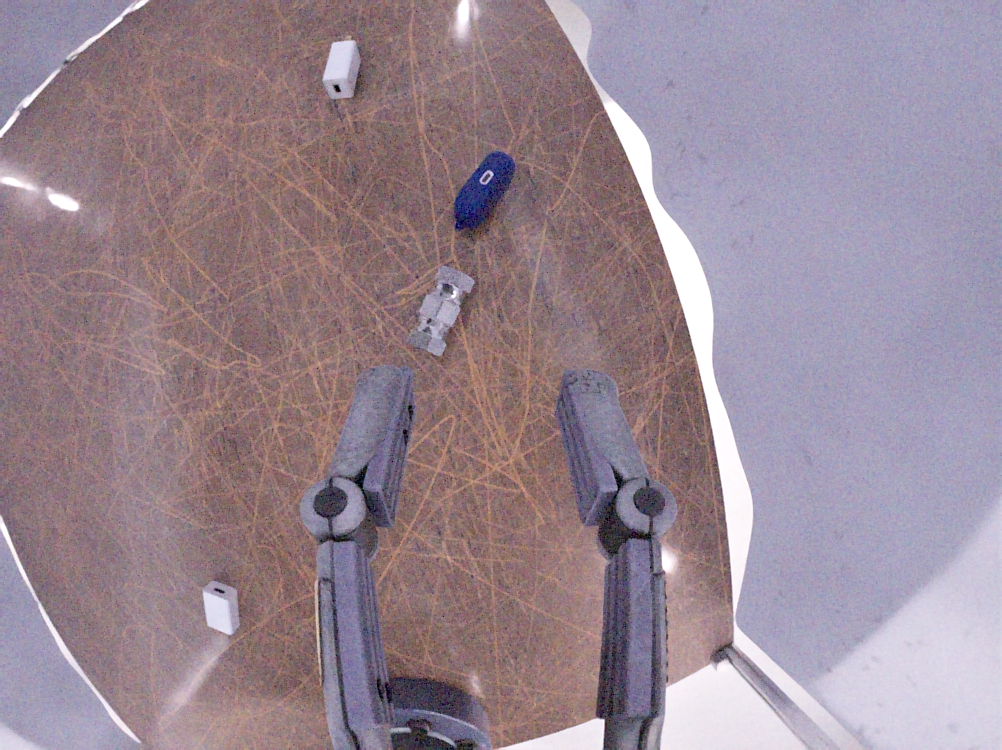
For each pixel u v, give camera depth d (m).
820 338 0.199
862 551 0.195
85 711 0.223
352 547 0.055
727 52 0.170
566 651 0.335
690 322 1.083
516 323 0.310
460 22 0.285
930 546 0.126
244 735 0.303
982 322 0.082
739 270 0.275
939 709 0.076
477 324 0.306
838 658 0.194
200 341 0.280
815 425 0.220
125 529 0.277
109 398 0.269
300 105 0.276
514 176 0.302
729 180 0.227
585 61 0.998
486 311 0.307
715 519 0.343
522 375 0.313
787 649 0.261
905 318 0.131
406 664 0.318
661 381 0.326
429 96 0.289
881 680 0.141
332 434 0.299
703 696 1.218
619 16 0.221
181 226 0.270
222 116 0.266
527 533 0.322
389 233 0.294
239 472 0.291
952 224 0.089
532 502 0.320
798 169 0.170
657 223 1.054
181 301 0.275
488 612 0.323
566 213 0.309
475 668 0.326
